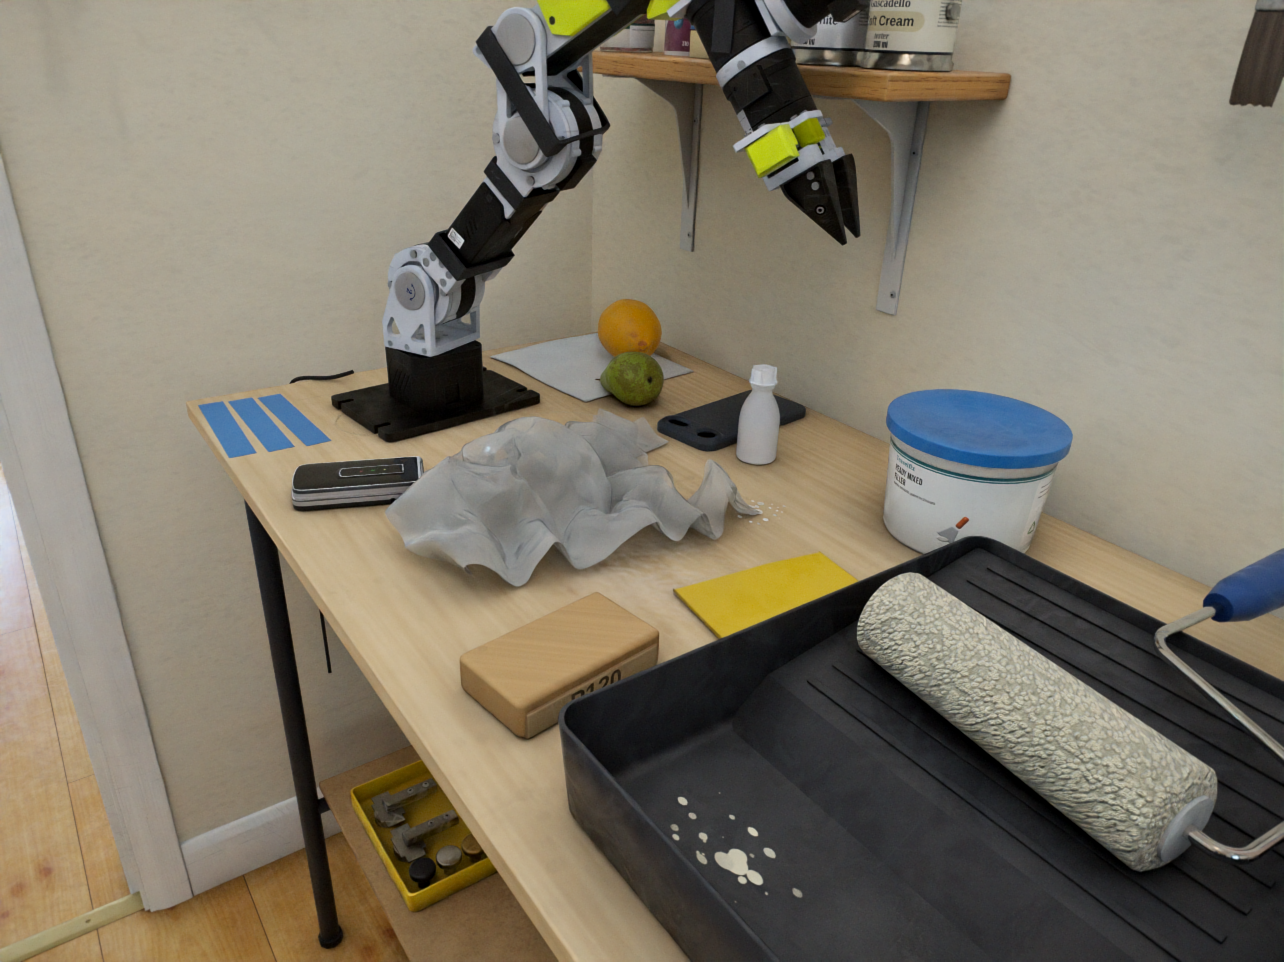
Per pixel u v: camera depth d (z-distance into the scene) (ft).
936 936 1.342
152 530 3.634
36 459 3.268
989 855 1.392
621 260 4.142
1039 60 2.379
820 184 2.159
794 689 1.720
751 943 1.116
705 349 3.793
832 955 1.309
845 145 2.958
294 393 3.241
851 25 2.472
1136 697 1.622
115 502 3.514
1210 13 2.042
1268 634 2.086
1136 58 2.188
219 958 4.070
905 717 1.632
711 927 1.197
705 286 3.699
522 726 1.678
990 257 2.625
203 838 4.284
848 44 2.492
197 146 3.222
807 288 3.240
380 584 2.155
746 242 3.443
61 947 4.093
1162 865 1.320
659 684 1.595
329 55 3.356
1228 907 1.284
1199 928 1.261
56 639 3.706
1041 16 2.349
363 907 4.328
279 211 3.459
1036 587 1.910
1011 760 1.433
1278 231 2.031
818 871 1.440
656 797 1.569
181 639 3.875
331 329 3.744
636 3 2.247
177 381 3.478
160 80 3.086
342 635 2.017
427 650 1.933
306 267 3.594
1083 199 2.369
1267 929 1.252
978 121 2.559
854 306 3.082
